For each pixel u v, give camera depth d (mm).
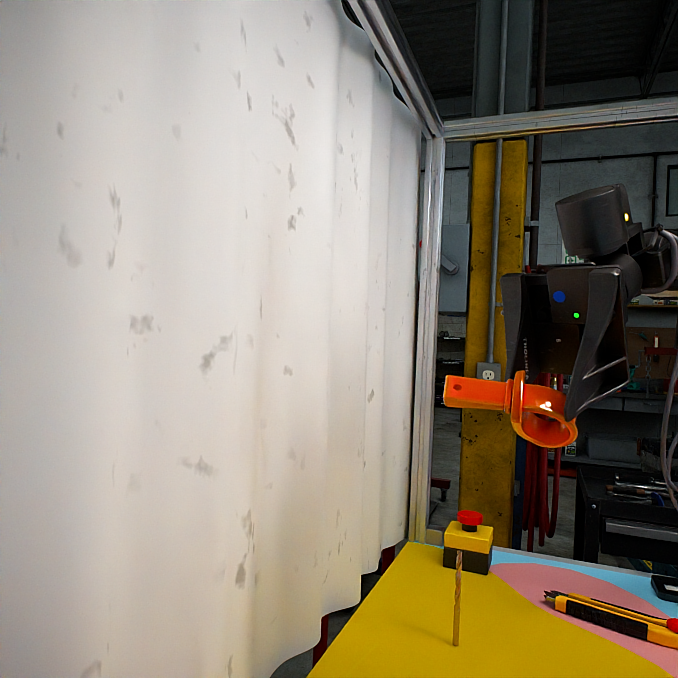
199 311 383
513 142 1662
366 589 2752
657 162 5766
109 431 305
